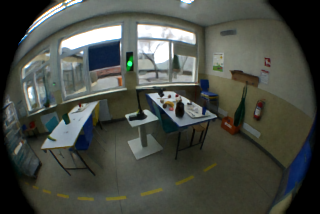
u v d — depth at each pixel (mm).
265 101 1225
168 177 1245
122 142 1920
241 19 896
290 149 539
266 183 648
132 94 2540
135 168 1380
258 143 1460
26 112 1038
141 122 1417
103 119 2432
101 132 2191
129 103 2619
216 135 2062
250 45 1122
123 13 1385
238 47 1464
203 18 1578
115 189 1007
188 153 1657
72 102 1955
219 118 2748
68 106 1936
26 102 975
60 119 1935
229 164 1295
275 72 795
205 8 1075
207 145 1800
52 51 1020
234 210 566
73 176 987
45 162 926
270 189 498
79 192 784
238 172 1097
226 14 1006
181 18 1822
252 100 1571
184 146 1826
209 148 1719
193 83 3095
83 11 707
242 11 596
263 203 386
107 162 1424
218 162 1386
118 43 1834
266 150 1204
